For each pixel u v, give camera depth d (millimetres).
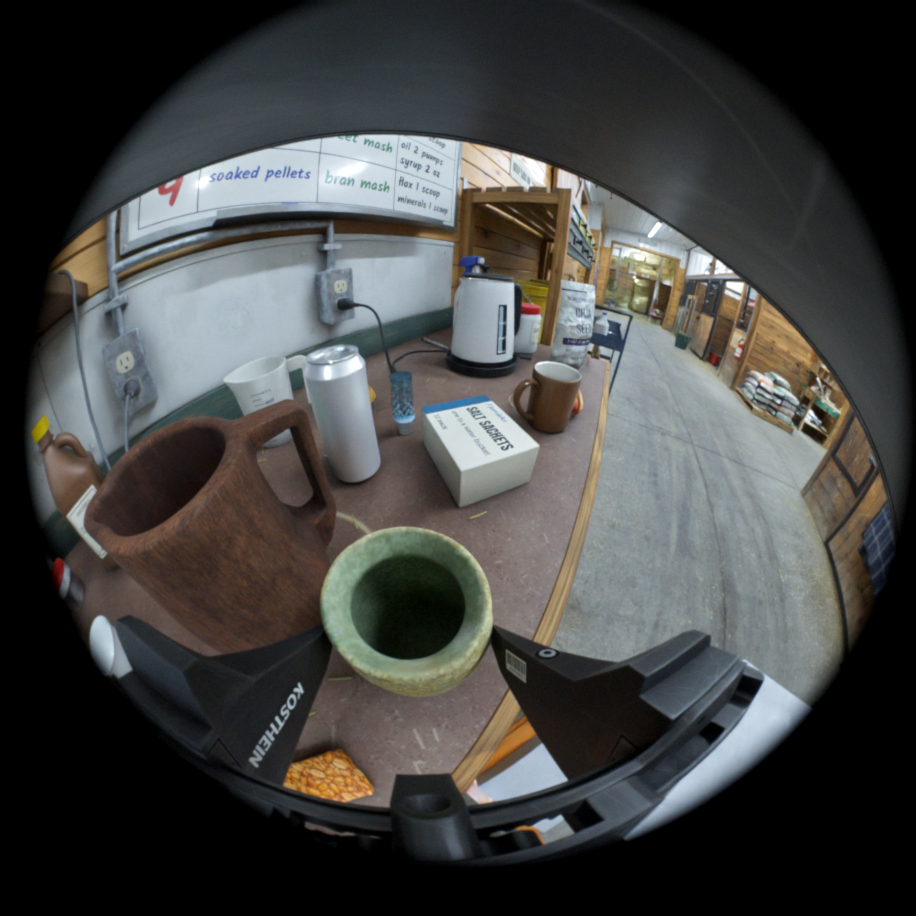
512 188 656
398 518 264
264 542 95
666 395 2835
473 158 692
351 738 77
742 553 933
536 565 226
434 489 303
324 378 216
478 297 509
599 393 561
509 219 1109
